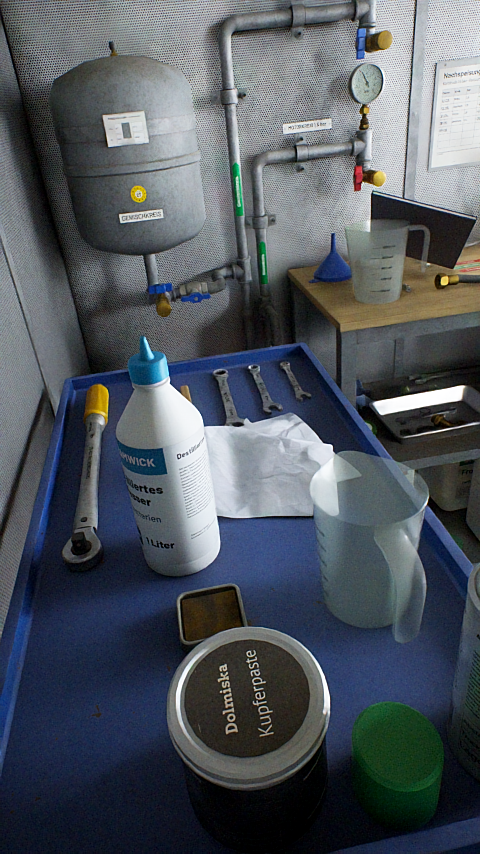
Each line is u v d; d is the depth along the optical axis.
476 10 1.305
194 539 0.548
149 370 0.477
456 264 1.404
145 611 0.536
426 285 1.290
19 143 1.131
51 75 1.229
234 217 1.388
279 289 1.546
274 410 0.851
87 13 1.189
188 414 0.506
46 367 1.026
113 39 1.217
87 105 1.019
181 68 1.261
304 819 0.355
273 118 1.339
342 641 0.487
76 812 0.390
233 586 0.529
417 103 1.374
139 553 0.606
